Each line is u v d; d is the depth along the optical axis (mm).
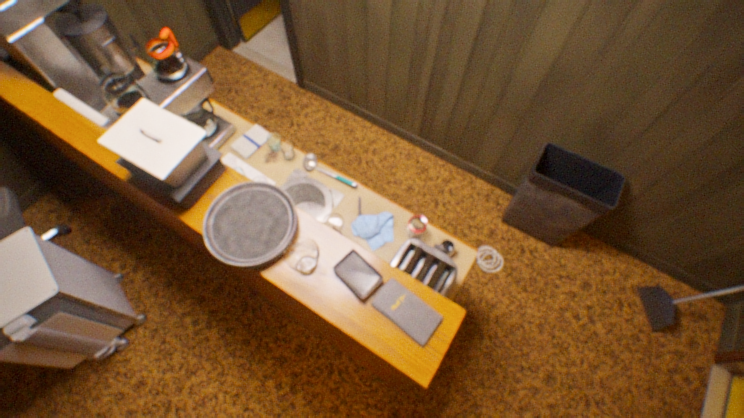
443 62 2476
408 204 3090
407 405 2433
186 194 1498
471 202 3099
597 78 1991
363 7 2497
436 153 3258
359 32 2688
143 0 3038
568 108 2223
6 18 1614
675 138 2005
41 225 3002
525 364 2544
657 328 2592
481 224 3010
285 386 2482
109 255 2889
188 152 1422
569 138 2381
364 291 1384
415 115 3041
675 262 2689
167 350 2582
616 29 1765
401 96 2960
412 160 3284
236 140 2255
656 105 1928
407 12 2336
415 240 1781
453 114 2793
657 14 1636
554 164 2545
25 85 1872
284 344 2600
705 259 2515
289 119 3486
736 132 1816
